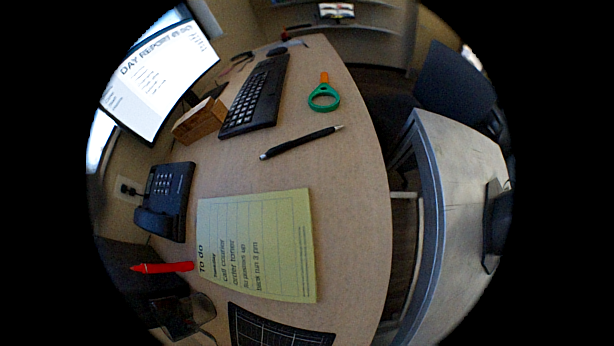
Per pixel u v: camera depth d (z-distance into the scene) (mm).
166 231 147
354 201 149
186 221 199
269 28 863
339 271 125
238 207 171
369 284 109
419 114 149
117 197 119
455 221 85
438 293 57
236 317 114
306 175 175
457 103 214
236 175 202
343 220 145
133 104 96
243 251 148
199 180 224
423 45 505
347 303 105
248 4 418
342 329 88
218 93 348
